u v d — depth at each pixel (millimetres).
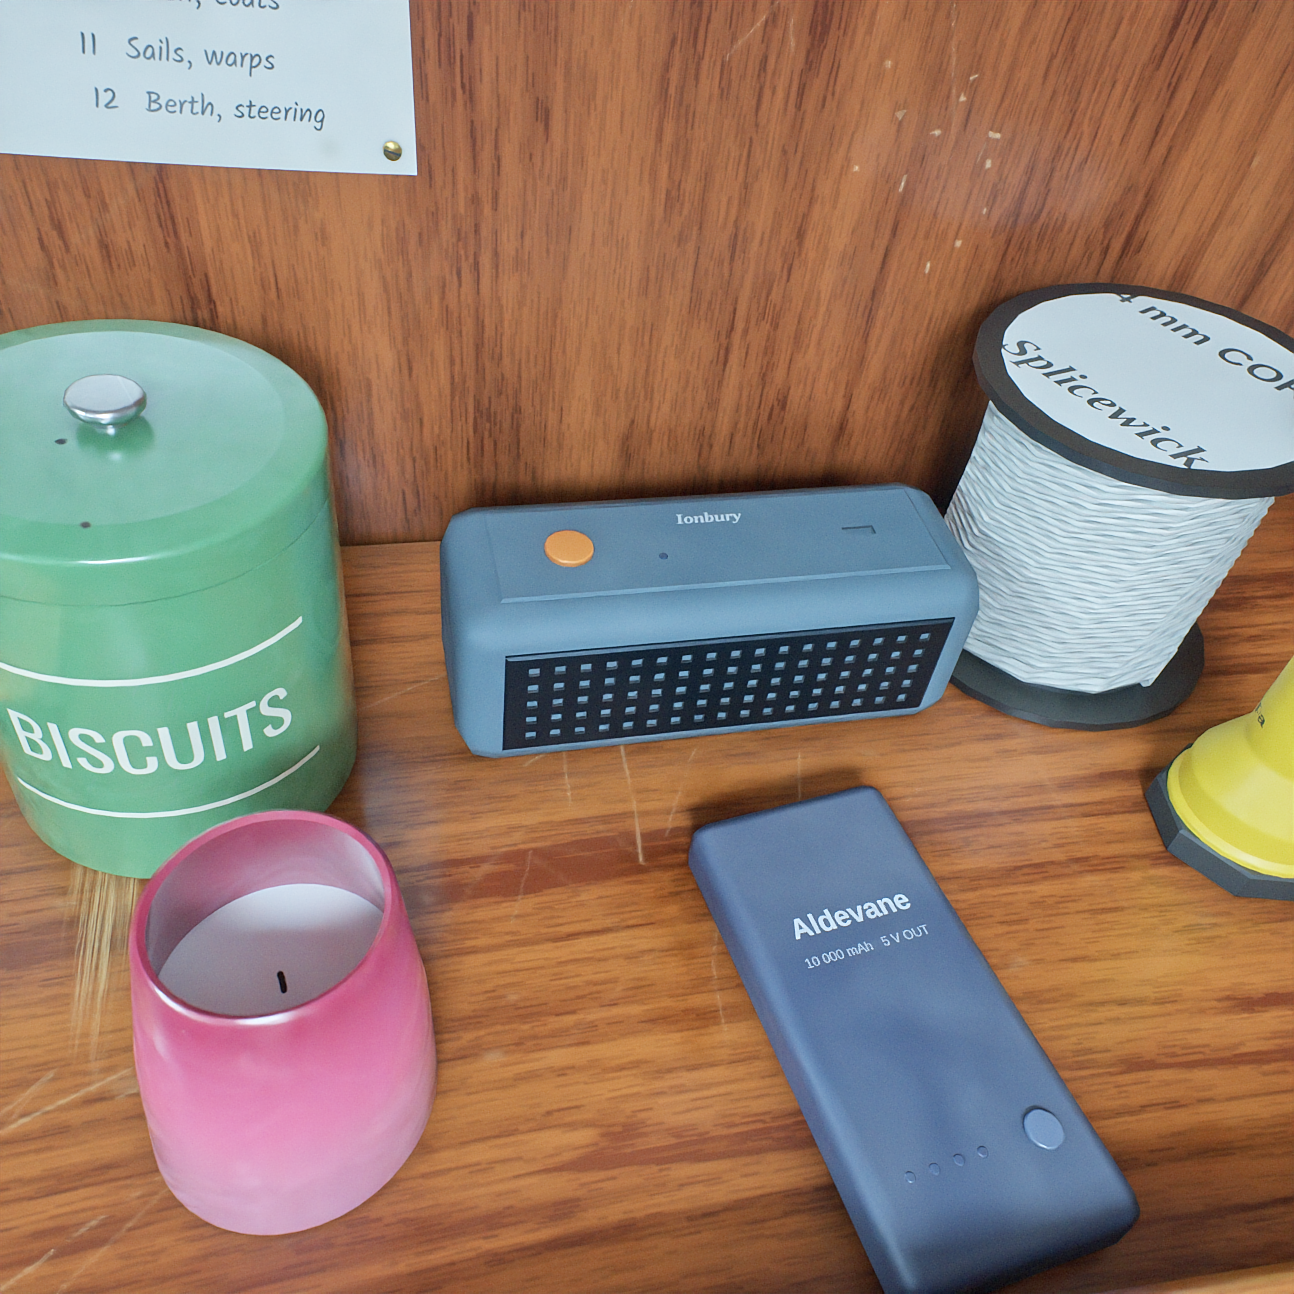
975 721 445
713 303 438
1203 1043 364
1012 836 409
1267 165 453
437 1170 315
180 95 355
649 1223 311
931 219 435
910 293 455
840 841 374
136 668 301
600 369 447
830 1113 315
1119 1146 340
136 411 301
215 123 362
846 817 380
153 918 269
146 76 351
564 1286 300
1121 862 407
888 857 371
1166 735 450
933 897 363
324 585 332
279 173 375
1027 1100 322
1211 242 471
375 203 387
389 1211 307
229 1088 258
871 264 442
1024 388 396
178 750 325
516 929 364
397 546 479
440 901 368
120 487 291
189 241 384
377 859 276
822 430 492
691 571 384
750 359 459
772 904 355
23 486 287
